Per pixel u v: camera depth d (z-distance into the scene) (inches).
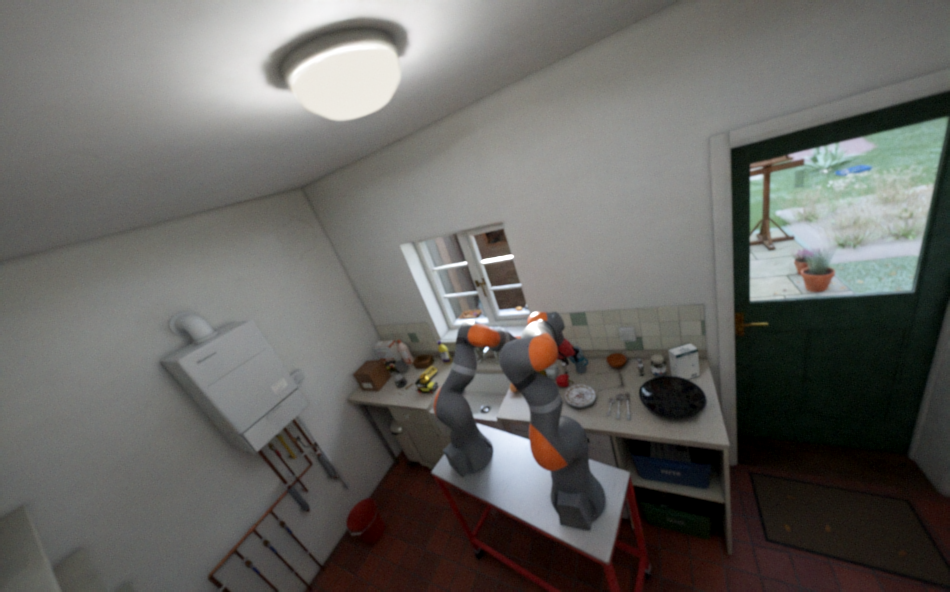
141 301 67.51
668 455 71.55
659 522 74.62
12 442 52.81
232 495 77.68
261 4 17.59
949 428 60.98
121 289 65.18
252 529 78.67
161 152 32.85
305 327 97.58
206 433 74.60
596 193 65.37
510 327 99.69
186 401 72.11
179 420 70.78
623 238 67.39
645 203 62.48
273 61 23.67
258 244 88.44
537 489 59.20
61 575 52.89
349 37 23.14
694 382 67.21
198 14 16.67
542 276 80.01
